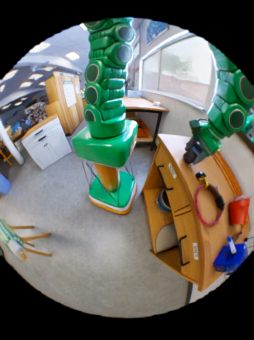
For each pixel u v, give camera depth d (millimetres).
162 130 1198
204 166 274
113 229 764
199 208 174
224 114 68
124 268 465
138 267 469
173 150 327
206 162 290
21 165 1324
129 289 244
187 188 225
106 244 651
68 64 1711
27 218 610
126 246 644
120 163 367
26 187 954
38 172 1201
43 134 923
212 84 182
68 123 1773
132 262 516
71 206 892
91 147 321
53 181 1101
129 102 1027
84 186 1082
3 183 599
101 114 247
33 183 1034
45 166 1246
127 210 822
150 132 1704
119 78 182
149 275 380
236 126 58
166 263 262
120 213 807
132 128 390
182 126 738
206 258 66
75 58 1546
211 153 154
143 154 1471
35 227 578
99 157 352
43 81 2262
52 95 990
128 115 2131
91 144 314
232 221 91
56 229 665
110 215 863
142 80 1558
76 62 2009
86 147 335
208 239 106
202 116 439
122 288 256
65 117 1583
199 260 87
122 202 719
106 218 840
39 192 946
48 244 493
